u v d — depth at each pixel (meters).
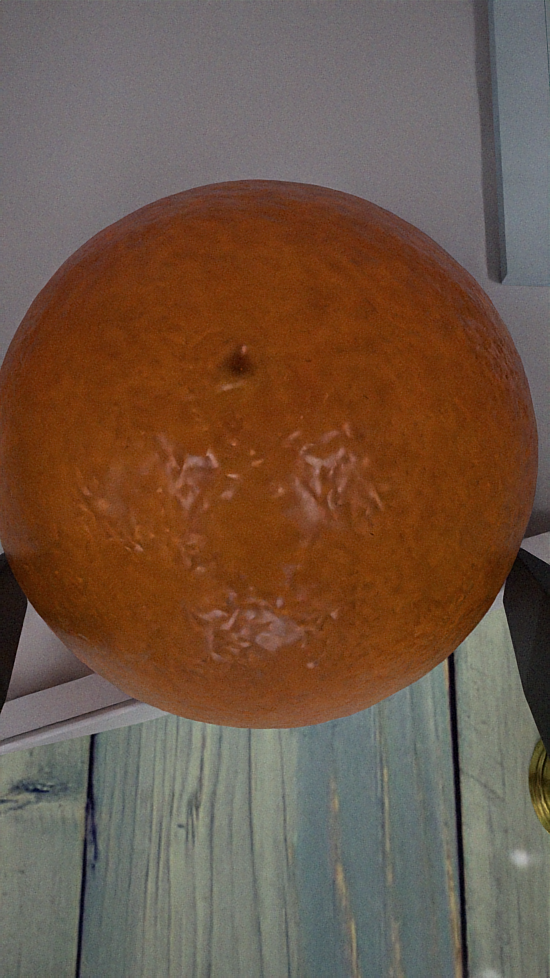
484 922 0.369
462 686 0.396
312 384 0.086
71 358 0.092
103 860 0.367
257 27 0.188
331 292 0.090
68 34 0.185
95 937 0.359
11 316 0.166
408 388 0.089
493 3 0.185
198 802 0.375
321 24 0.189
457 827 0.379
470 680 0.397
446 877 0.373
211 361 0.086
